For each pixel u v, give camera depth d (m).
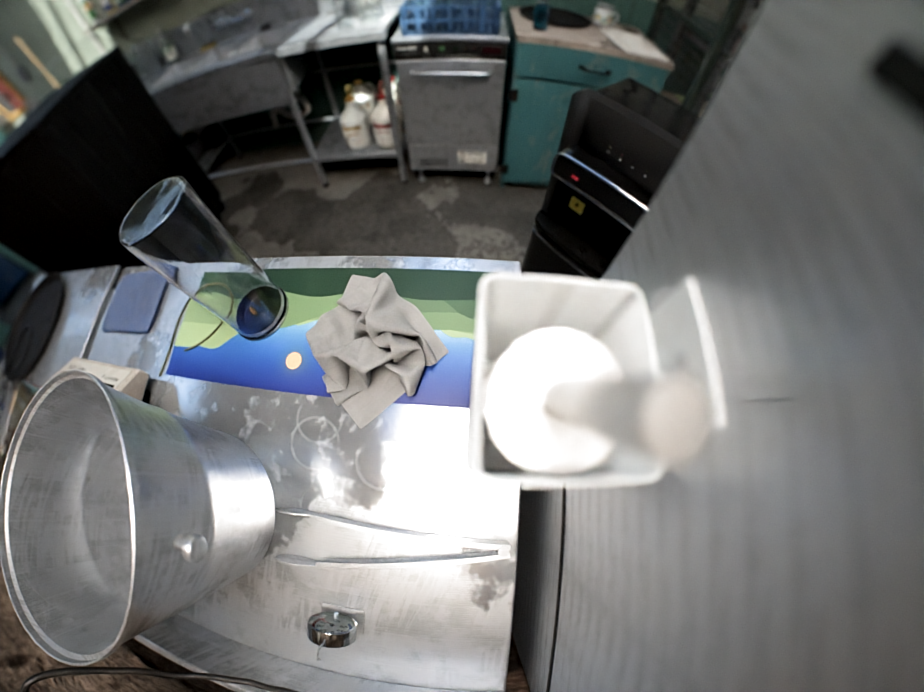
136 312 0.485
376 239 1.618
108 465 0.276
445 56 1.045
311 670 0.274
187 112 1.159
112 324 0.477
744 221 0.091
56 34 0.731
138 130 0.884
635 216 0.591
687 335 0.127
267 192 1.819
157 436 0.216
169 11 0.918
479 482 0.387
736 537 0.081
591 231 0.835
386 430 0.414
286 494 0.380
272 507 0.364
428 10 0.938
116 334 0.480
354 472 0.393
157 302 0.493
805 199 0.062
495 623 0.315
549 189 0.806
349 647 0.300
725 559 0.082
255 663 0.255
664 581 0.114
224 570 0.248
